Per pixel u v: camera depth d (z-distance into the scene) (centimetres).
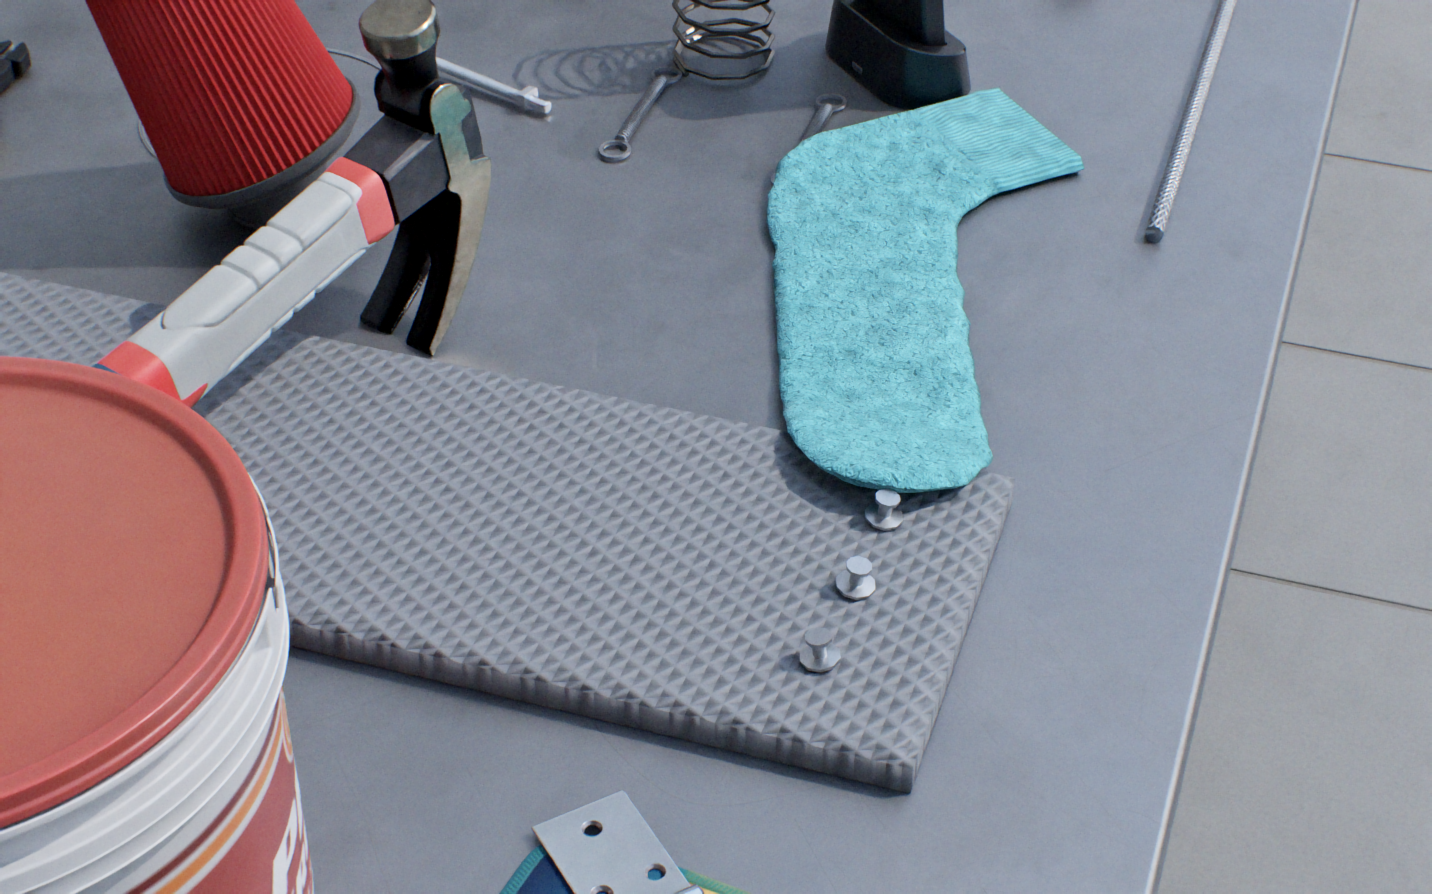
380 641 76.2
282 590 62.7
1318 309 249.5
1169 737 74.5
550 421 85.4
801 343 90.0
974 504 81.8
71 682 56.4
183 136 92.6
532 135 103.5
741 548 79.9
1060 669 76.9
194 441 63.2
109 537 60.6
